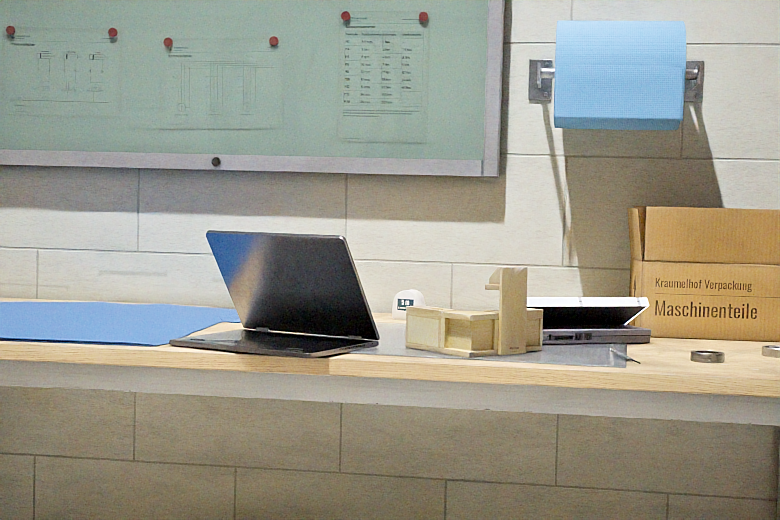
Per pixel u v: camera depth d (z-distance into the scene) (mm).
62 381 2086
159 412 2864
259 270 2144
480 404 1983
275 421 2824
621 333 2266
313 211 2787
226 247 2145
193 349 2036
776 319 2382
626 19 2664
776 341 2384
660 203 2673
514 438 2745
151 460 2872
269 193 2800
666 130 2663
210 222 2824
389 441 2787
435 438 2771
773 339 2384
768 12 2621
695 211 2374
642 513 2711
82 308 2642
